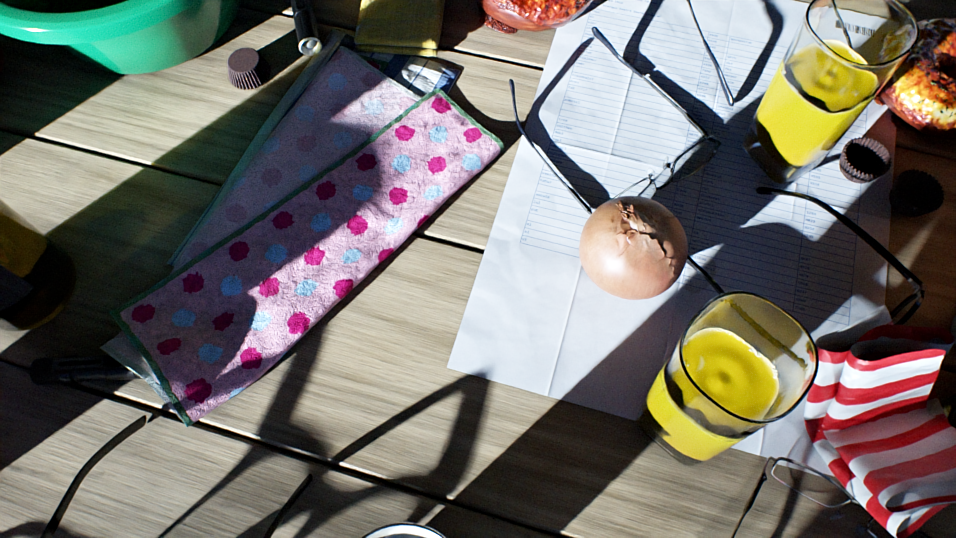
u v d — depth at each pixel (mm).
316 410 505
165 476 489
